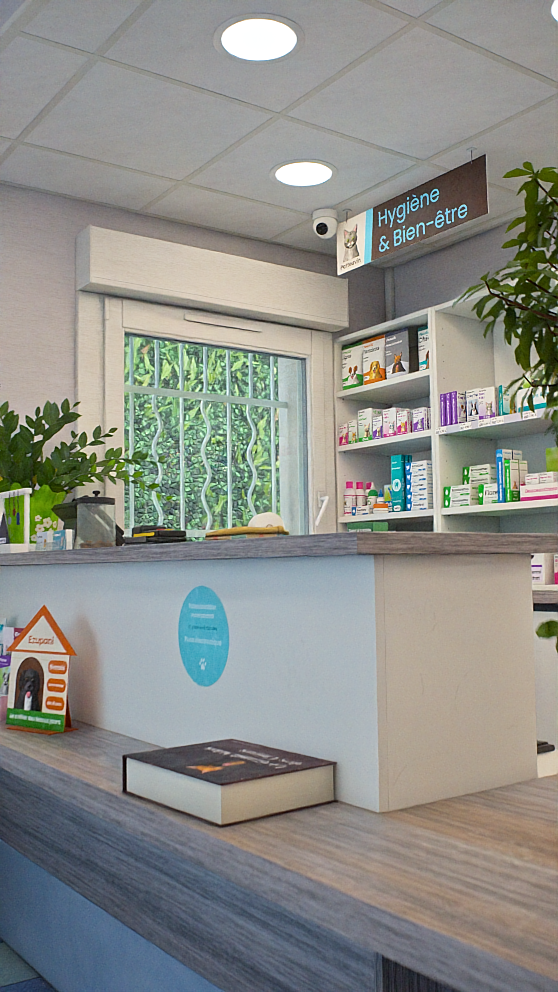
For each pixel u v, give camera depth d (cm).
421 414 363.5
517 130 293.6
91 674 235.2
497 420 330.1
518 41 242.6
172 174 323.8
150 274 344.3
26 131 288.8
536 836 131.5
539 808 146.8
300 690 163.9
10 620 284.5
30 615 270.9
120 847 219.8
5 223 327.3
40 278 333.5
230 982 179.5
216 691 186.5
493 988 91.5
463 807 148.5
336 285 395.9
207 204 351.5
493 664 163.4
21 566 278.1
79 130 289.4
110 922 222.7
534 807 147.4
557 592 302.6
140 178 326.7
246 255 386.6
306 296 386.1
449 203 313.7
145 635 212.0
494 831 134.6
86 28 233.9
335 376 406.7
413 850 126.4
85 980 233.6
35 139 294.7
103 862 227.1
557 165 320.0
